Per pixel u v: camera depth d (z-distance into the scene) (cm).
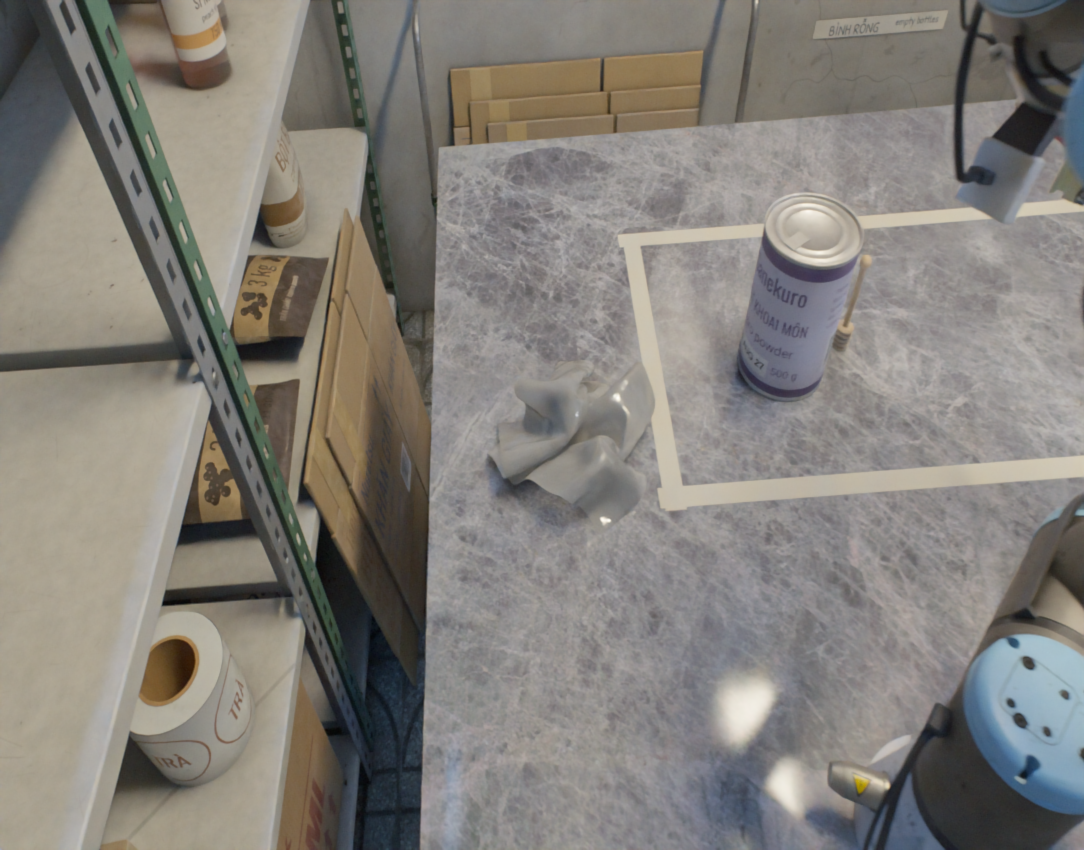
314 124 185.4
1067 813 47.0
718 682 72.1
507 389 93.1
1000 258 102.3
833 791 66.5
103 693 62.7
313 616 116.6
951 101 189.3
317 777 123.0
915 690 71.1
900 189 111.1
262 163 103.7
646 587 77.8
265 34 121.5
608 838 65.1
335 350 137.3
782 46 178.5
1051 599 54.2
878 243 104.9
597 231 108.7
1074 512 57.8
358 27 171.3
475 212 112.1
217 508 115.3
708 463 85.9
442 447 88.6
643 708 71.1
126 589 67.9
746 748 68.7
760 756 68.3
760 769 67.7
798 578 77.7
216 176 101.2
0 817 57.8
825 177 113.3
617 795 67.0
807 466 85.2
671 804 66.4
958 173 48.5
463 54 176.2
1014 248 103.3
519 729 70.4
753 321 87.4
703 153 117.8
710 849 64.4
